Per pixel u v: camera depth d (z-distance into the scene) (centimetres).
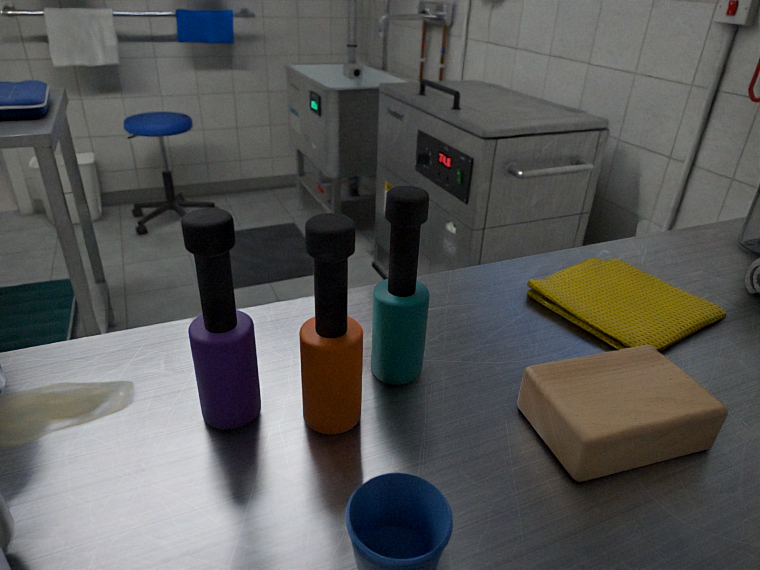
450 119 156.7
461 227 162.0
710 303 60.7
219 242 35.9
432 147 168.6
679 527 37.0
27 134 126.0
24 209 302.1
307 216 315.3
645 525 37.1
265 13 304.9
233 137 329.7
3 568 29.6
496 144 146.1
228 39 288.7
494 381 49.8
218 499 37.7
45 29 268.9
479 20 229.2
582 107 185.1
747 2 128.5
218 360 39.5
